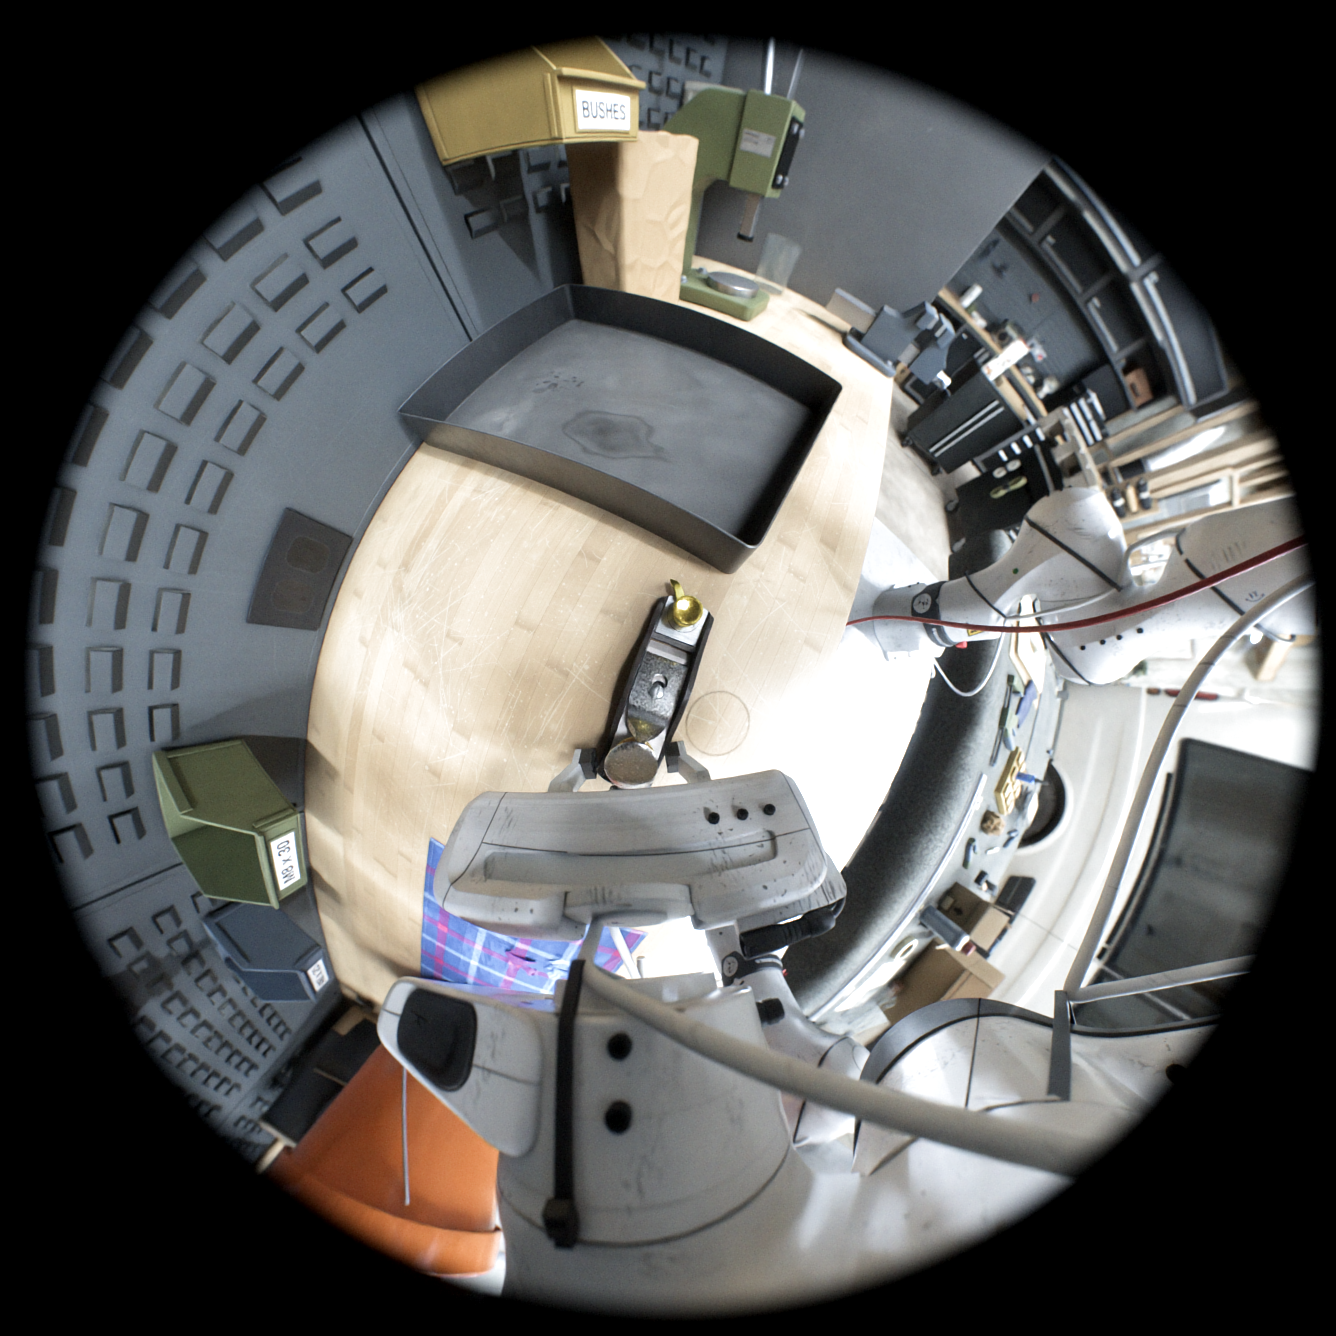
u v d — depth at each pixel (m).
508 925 0.063
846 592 0.211
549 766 0.187
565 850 0.097
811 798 0.419
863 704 0.427
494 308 0.102
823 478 0.207
